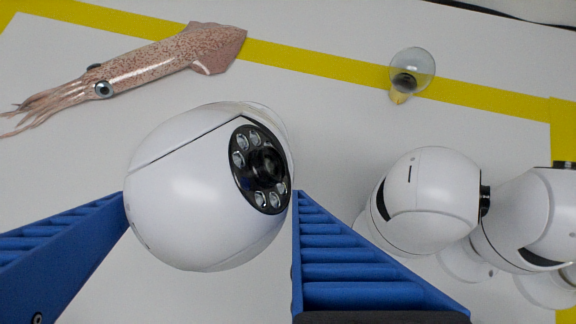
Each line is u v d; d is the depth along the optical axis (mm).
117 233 143
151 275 353
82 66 438
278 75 445
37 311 99
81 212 131
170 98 427
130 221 136
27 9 466
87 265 122
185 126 134
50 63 438
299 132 417
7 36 450
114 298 344
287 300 349
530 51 474
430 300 78
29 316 96
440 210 224
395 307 81
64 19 463
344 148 412
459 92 446
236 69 446
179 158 125
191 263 133
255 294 350
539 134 429
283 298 350
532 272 273
